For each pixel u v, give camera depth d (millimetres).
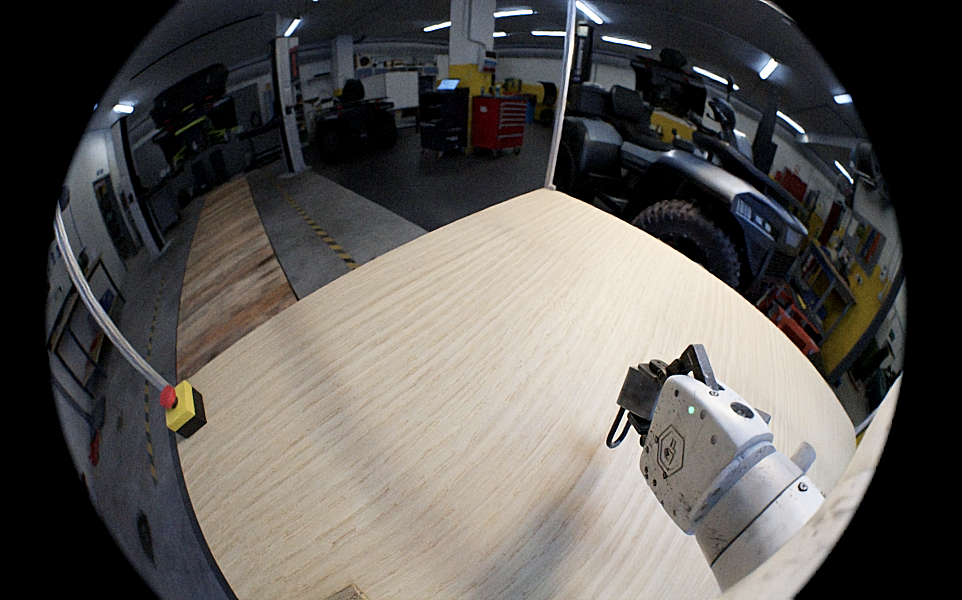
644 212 1061
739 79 1928
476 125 3263
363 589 159
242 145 4148
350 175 3007
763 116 1567
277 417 296
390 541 210
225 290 1454
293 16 1675
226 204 2820
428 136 3264
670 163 913
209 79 1001
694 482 103
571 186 1998
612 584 163
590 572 181
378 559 192
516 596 167
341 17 2518
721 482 79
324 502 230
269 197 2714
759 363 375
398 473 271
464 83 2876
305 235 1940
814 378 312
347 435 297
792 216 566
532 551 209
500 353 400
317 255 1733
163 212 2208
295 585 137
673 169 888
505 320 446
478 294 487
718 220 807
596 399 348
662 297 509
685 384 147
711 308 495
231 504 186
